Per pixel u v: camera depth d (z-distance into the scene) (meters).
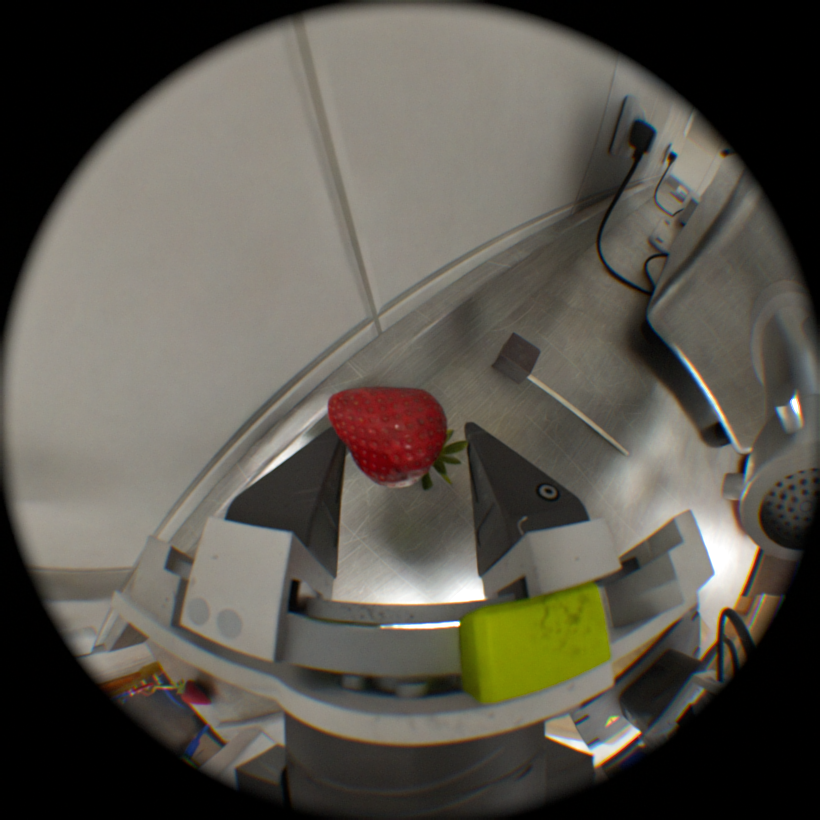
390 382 0.158
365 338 0.138
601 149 0.108
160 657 0.118
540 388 0.208
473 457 0.097
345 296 0.104
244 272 0.062
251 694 0.122
